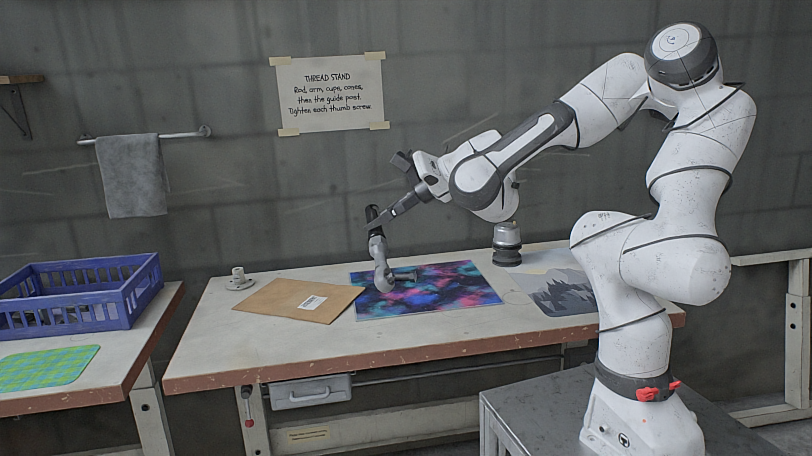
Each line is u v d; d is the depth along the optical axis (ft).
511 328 4.036
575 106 3.116
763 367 6.953
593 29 5.267
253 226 5.334
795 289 6.423
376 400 6.180
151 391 4.804
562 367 5.517
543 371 6.425
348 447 5.432
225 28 4.751
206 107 4.927
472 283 4.822
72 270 4.986
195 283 5.419
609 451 2.888
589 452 2.931
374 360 3.838
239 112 4.985
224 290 4.995
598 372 2.957
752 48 5.588
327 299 4.642
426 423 5.528
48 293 5.030
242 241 5.363
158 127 4.914
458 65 5.168
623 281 2.746
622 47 5.368
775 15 5.518
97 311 4.659
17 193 4.897
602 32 5.290
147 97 4.823
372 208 3.901
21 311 4.200
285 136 5.117
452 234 5.697
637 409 2.782
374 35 4.965
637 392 2.754
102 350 4.043
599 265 2.806
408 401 6.253
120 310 4.265
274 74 4.932
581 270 4.994
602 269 2.798
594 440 3.000
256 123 5.039
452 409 5.525
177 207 5.161
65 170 4.902
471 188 3.083
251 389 4.883
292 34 4.852
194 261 5.348
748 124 2.667
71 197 4.981
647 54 2.850
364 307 4.475
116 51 4.672
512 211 3.427
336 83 5.037
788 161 6.071
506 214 3.403
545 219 5.815
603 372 2.916
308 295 4.739
